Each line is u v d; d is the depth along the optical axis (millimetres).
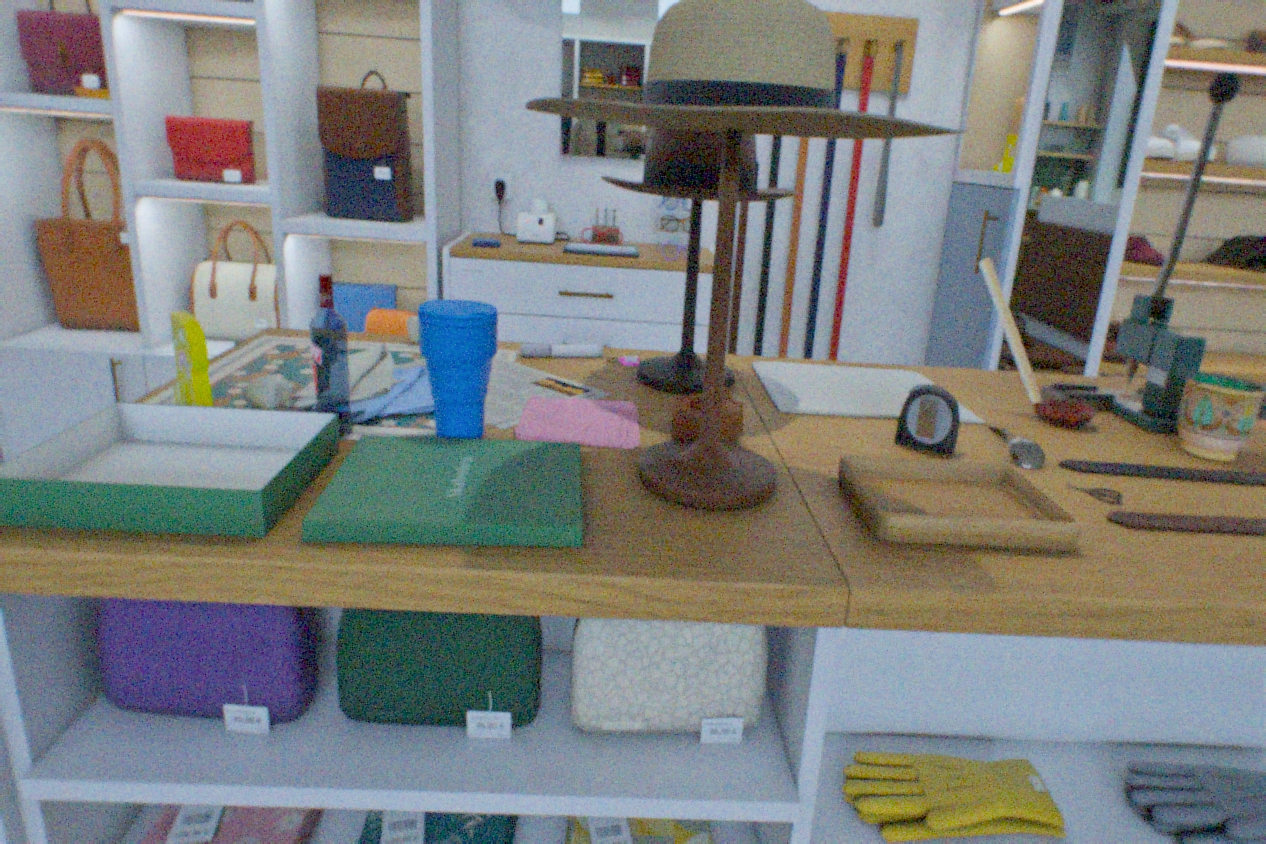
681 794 741
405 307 2787
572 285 2362
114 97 2205
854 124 580
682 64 675
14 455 2457
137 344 2454
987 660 961
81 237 2468
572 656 789
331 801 724
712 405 805
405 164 2404
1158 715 991
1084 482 909
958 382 1287
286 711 779
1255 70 2466
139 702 777
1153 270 2520
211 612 757
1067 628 668
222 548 642
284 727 788
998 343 2442
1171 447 1049
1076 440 1049
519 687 784
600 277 2357
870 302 2849
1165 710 989
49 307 2588
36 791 711
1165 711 990
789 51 644
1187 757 986
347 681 776
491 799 728
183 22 2411
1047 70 2222
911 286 2837
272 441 838
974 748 975
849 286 2830
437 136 2309
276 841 843
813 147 2691
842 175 2720
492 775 748
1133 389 1322
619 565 660
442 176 2398
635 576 645
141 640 759
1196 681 978
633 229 2750
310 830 888
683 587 646
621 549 686
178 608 758
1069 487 891
